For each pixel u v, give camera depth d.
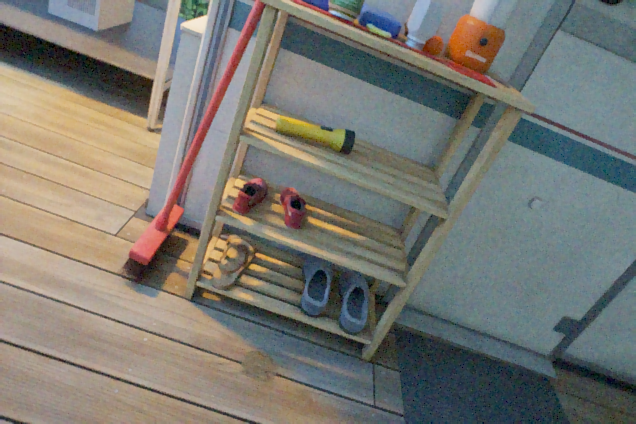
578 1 1.041
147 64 1.954
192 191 1.401
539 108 1.170
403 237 1.339
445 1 1.073
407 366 1.302
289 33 1.144
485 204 1.320
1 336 0.949
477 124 1.211
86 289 1.131
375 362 1.281
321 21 0.836
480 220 1.348
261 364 1.132
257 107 1.188
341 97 1.213
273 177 1.350
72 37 1.906
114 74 2.325
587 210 1.297
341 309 1.293
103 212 1.397
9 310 1.006
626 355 1.553
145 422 0.909
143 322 1.110
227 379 1.061
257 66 0.900
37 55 2.186
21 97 1.800
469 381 1.342
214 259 1.296
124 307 1.127
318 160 1.013
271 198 1.248
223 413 0.993
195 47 1.189
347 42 1.142
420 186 1.122
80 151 1.629
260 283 1.277
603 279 1.406
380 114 1.225
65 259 1.187
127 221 1.406
